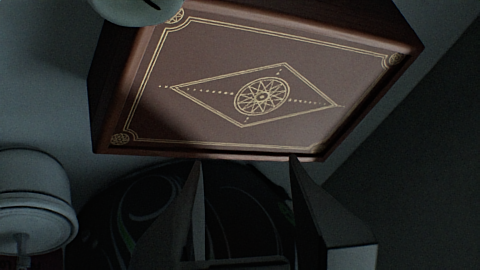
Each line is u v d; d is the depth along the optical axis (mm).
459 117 626
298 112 353
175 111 317
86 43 338
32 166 391
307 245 210
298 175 225
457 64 633
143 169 478
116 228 433
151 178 467
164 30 258
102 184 491
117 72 279
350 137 542
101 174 476
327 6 297
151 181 463
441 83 657
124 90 283
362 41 301
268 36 282
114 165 469
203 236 234
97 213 466
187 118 326
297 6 280
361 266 180
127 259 404
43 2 298
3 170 379
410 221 691
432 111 670
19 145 407
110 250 419
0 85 345
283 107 344
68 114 393
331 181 861
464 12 413
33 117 383
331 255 177
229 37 275
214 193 442
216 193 442
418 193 683
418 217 678
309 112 357
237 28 271
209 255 391
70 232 419
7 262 519
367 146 786
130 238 417
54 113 387
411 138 703
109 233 434
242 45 283
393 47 314
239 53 288
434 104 667
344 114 371
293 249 424
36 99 368
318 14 285
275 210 454
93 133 328
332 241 179
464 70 621
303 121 365
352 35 294
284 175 574
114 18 189
